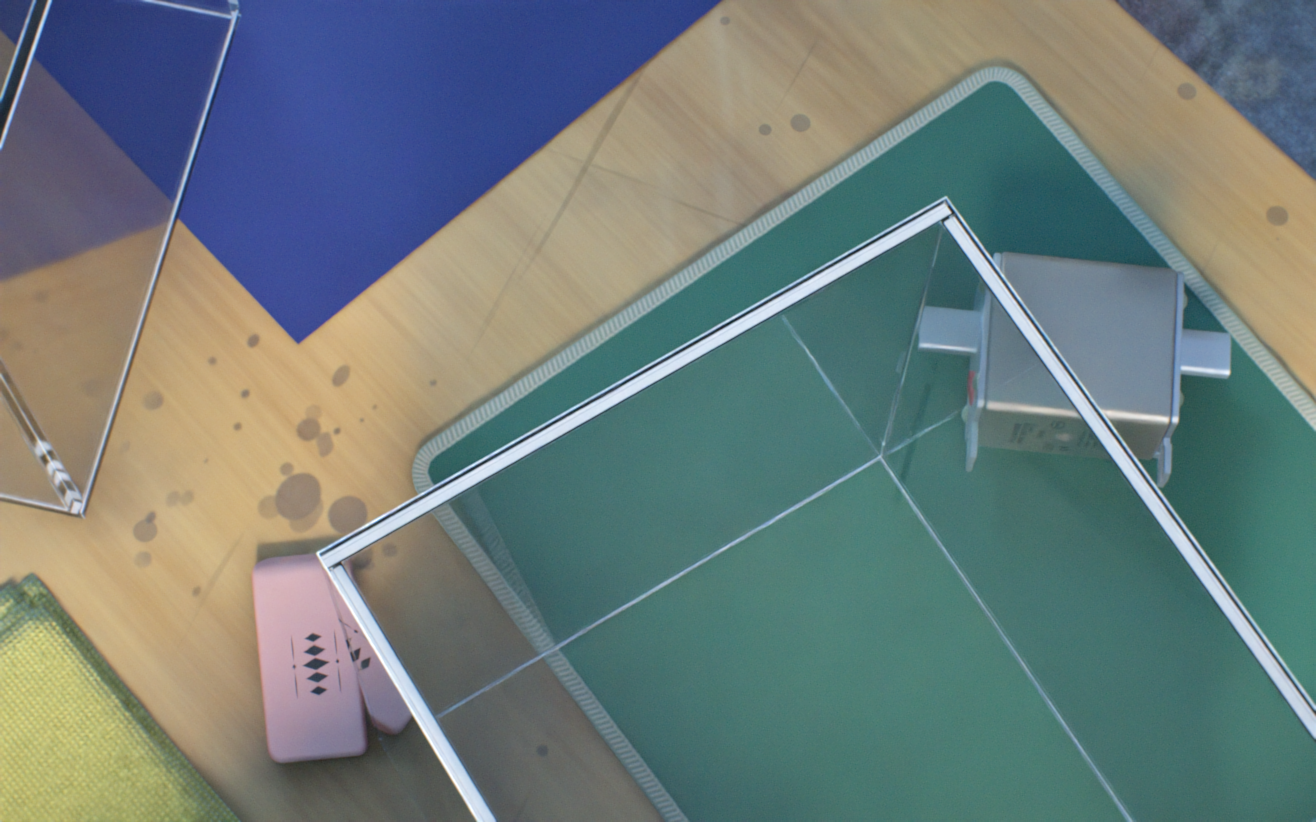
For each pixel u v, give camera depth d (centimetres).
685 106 77.2
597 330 74.4
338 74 77.4
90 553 72.2
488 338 74.6
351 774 70.1
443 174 76.3
